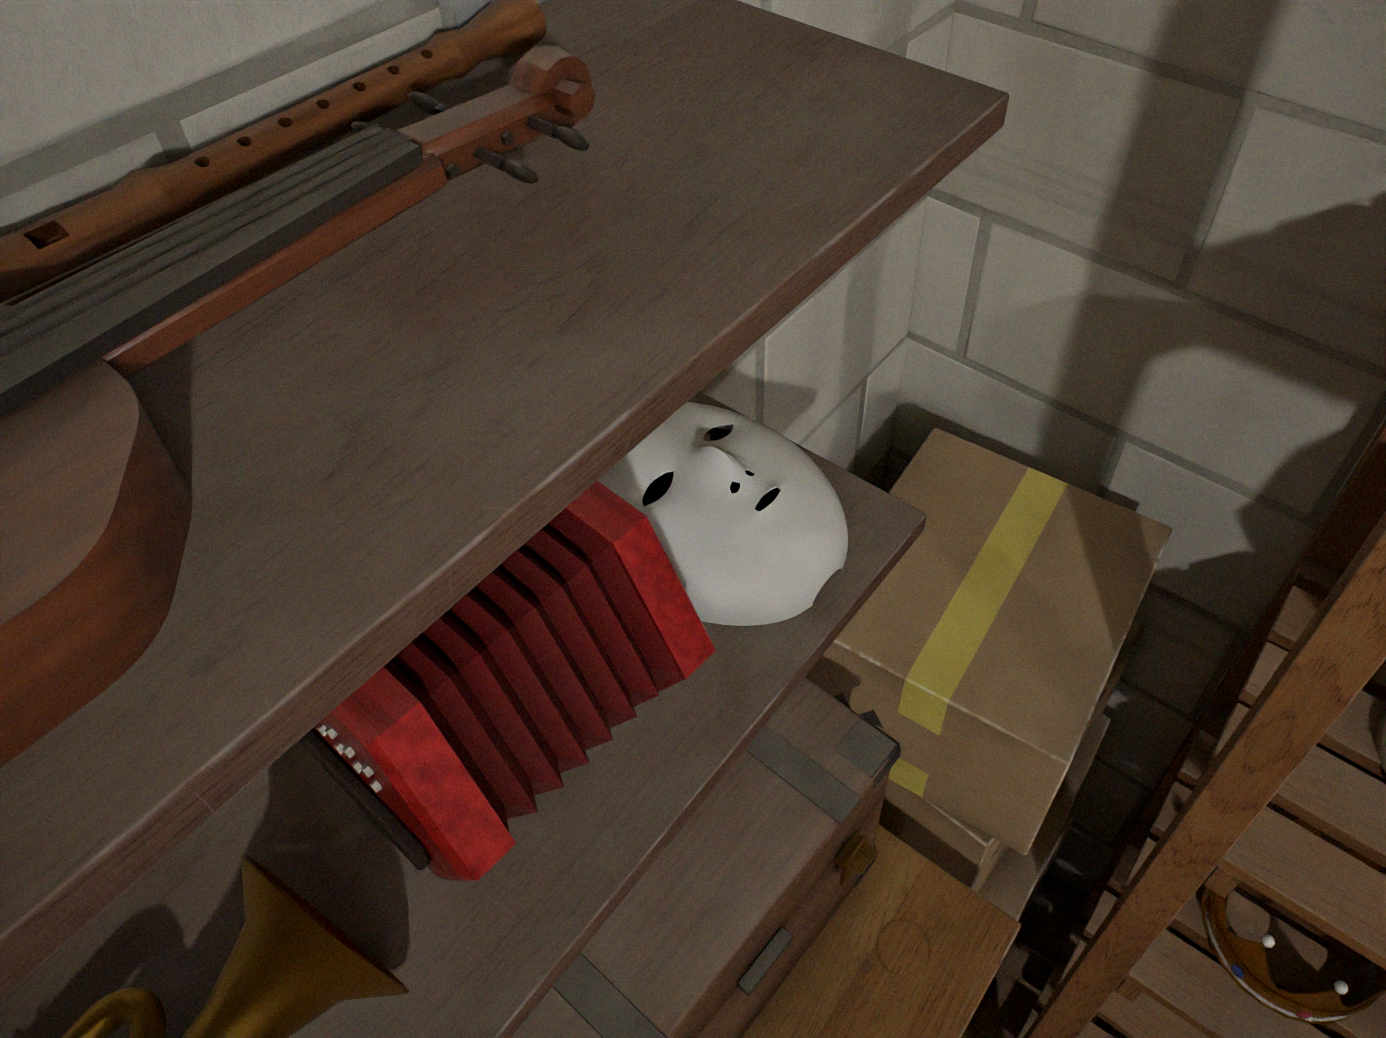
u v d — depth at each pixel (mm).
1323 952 1163
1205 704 1460
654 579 564
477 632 523
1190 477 1242
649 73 539
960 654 1082
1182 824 924
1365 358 1025
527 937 563
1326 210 965
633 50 556
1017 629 1106
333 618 306
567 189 463
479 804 502
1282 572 1242
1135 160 1052
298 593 312
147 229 418
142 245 346
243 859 502
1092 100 1042
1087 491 1358
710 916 837
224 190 440
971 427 1419
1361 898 895
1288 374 1087
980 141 527
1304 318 1039
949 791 1152
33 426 301
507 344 391
